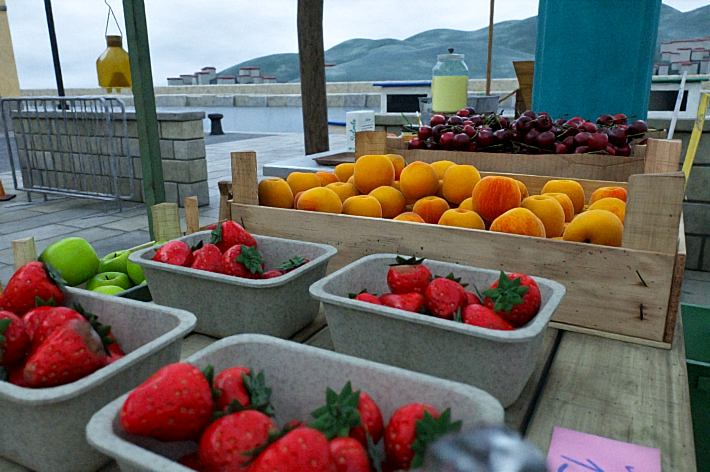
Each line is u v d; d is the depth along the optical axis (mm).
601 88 985
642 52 983
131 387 262
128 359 251
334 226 487
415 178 566
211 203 5211
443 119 824
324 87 7144
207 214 4751
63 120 5545
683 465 261
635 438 281
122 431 211
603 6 954
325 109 7215
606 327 391
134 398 198
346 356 250
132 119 5020
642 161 645
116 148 5261
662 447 274
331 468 175
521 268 411
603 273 383
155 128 1498
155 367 277
